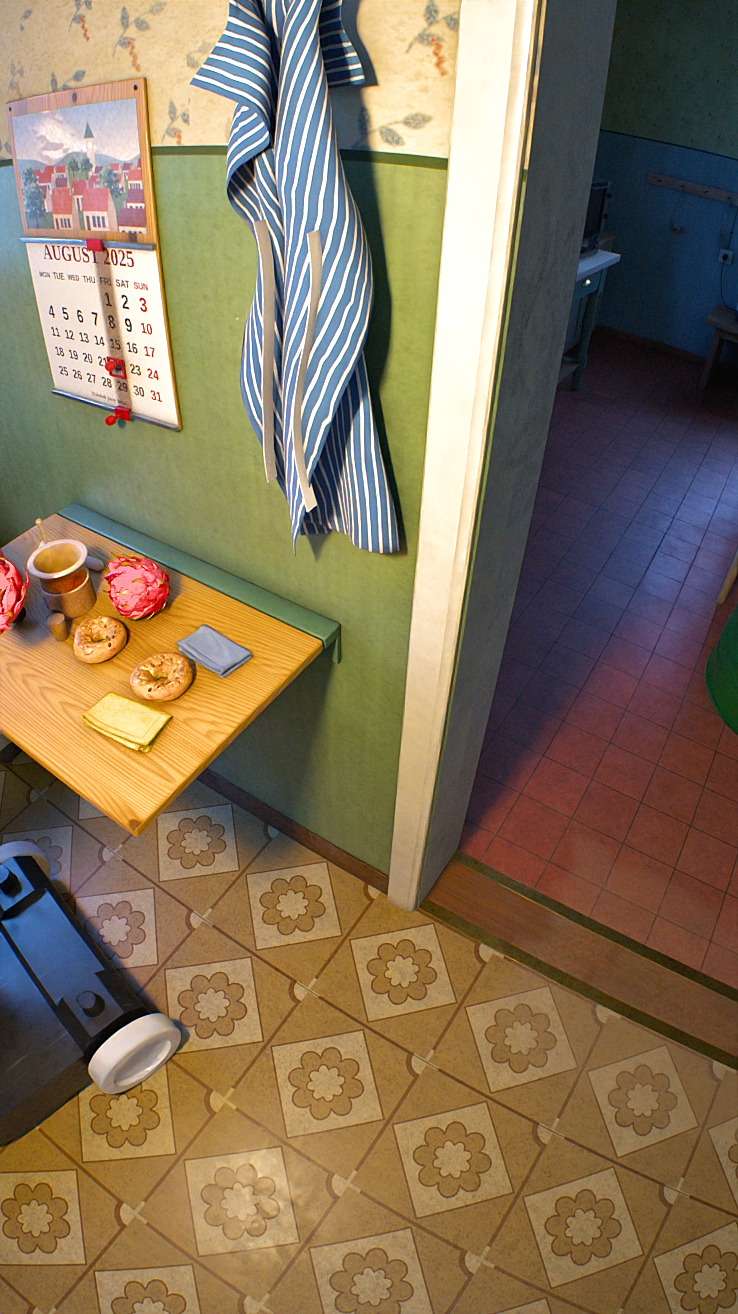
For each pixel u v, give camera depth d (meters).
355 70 0.507
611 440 3.293
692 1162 1.165
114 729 0.893
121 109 0.663
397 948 1.507
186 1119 1.211
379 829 1.419
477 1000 1.426
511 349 0.670
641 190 3.703
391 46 0.498
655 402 3.698
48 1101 1.127
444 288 0.627
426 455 0.768
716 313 3.717
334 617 1.068
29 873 1.359
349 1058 1.326
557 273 0.690
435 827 1.339
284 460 0.821
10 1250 0.967
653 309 4.178
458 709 1.095
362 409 0.748
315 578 1.035
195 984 1.417
